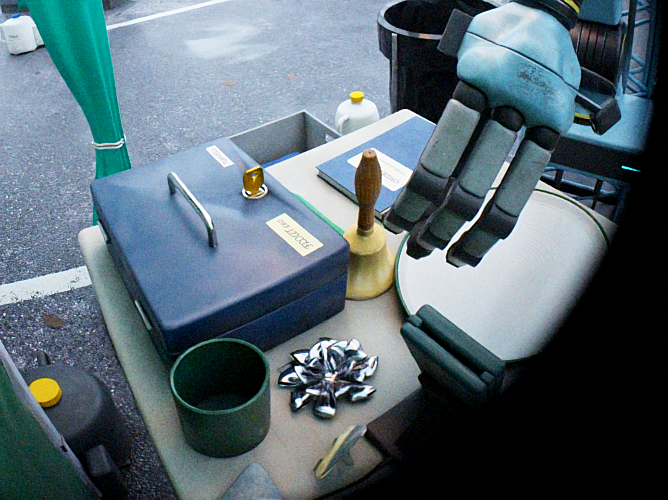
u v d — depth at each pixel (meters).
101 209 0.520
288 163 0.690
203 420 0.273
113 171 1.110
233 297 0.367
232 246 0.428
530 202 0.452
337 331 0.396
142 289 0.395
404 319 0.383
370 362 0.339
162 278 0.404
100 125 1.086
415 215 0.298
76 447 0.719
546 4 0.262
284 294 0.379
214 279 0.392
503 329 0.311
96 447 0.738
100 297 0.507
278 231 0.434
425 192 0.283
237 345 0.329
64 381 0.858
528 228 0.417
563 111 0.233
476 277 0.388
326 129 1.733
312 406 0.321
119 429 0.823
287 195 0.483
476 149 0.271
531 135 0.251
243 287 0.376
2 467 0.324
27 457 0.429
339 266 0.395
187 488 0.264
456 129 0.275
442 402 0.220
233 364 0.339
